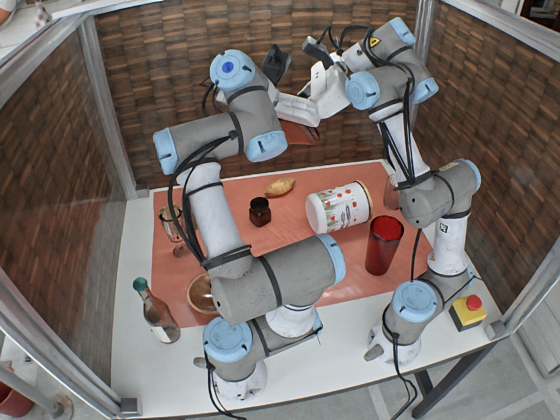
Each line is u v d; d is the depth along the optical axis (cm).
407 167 58.9
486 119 83.7
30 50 48.0
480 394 140.6
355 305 91.3
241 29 93.7
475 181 62.8
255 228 110.8
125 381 75.8
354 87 57.8
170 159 47.4
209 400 73.8
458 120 96.2
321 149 127.4
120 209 111.3
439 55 97.9
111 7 77.4
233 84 50.1
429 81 60.8
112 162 107.9
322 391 75.3
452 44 90.1
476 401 138.4
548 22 369.4
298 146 124.7
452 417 134.6
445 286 71.5
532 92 65.2
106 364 75.7
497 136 80.7
